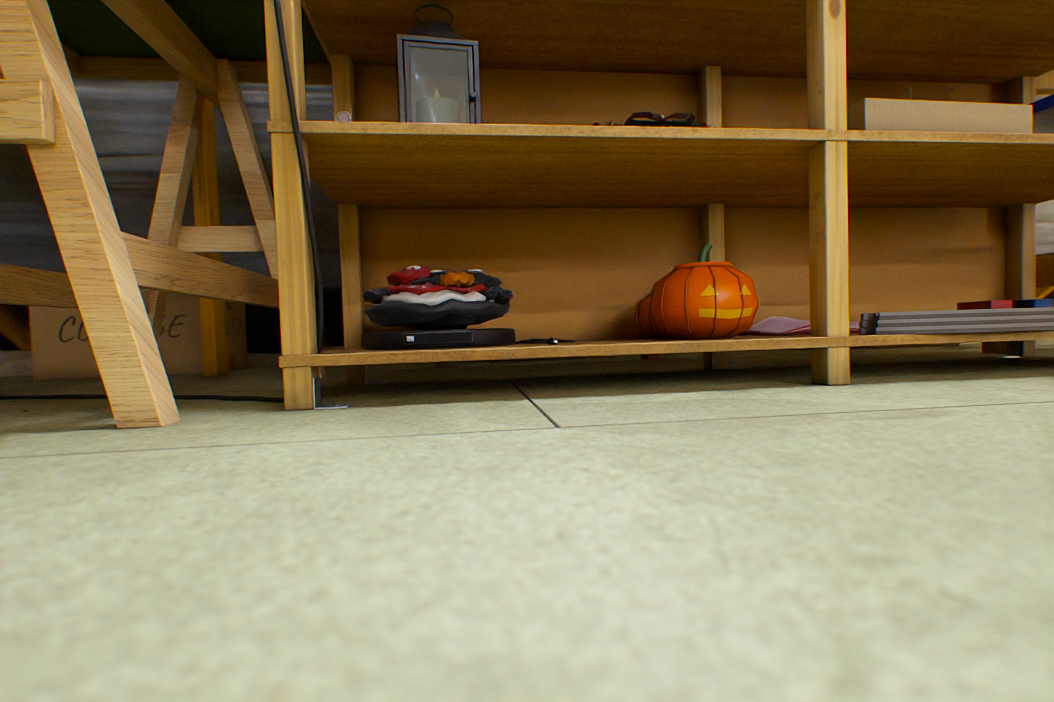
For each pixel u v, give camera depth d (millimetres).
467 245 1206
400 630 178
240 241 1380
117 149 1915
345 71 1119
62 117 618
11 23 607
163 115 1834
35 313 1655
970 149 894
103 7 1185
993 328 855
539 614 186
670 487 330
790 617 179
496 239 1213
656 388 887
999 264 1375
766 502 296
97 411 816
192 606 199
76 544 266
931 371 1038
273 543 259
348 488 350
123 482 384
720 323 891
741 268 1289
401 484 355
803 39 1115
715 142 823
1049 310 884
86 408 861
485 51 1123
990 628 169
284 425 621
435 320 942
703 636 169
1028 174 1061
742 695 142
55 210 620
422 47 887
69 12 1198
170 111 1826
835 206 837
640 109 1244
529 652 164
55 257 2273
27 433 624
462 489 339
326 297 2605
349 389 1040
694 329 902
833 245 839
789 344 832
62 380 1642
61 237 621
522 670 155
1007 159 957
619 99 1237
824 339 839
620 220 1247
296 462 430
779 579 206
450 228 1200
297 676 156
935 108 907
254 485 365
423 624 182
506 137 775
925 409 592
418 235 1191
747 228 1287
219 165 2007
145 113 1822
